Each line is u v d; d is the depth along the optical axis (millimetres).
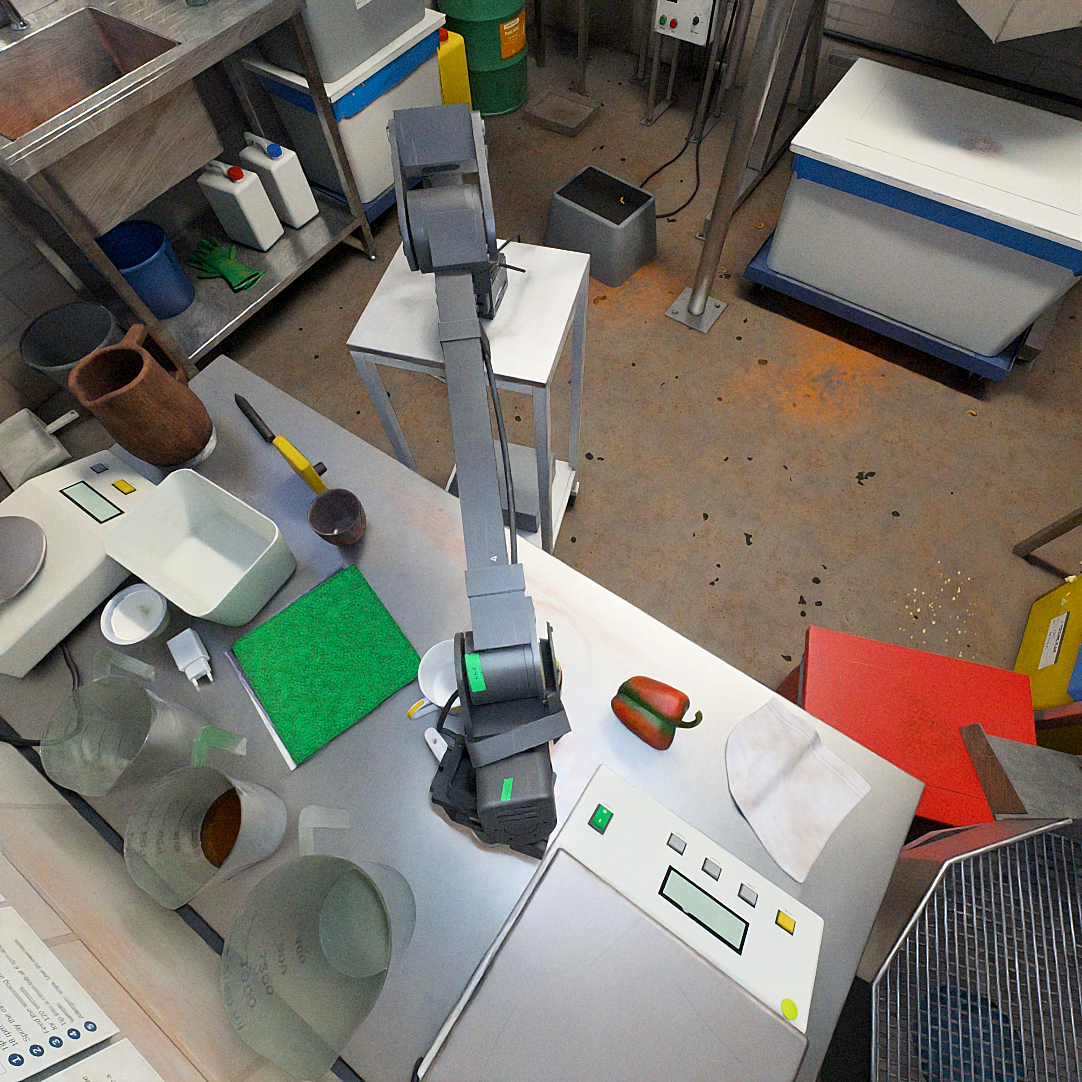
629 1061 504
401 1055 599
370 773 719
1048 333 2027
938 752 1205
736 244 2395
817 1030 599
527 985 529
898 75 1869
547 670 490
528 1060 506
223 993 483
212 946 674
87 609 797
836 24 2497
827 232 1901
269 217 2093
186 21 1547
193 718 711
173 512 826
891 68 1887
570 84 2939
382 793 708
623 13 2934
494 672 424
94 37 1642
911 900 709
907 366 2093
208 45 1511
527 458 1580
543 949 540
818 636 1320
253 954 533
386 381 2125
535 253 1074
